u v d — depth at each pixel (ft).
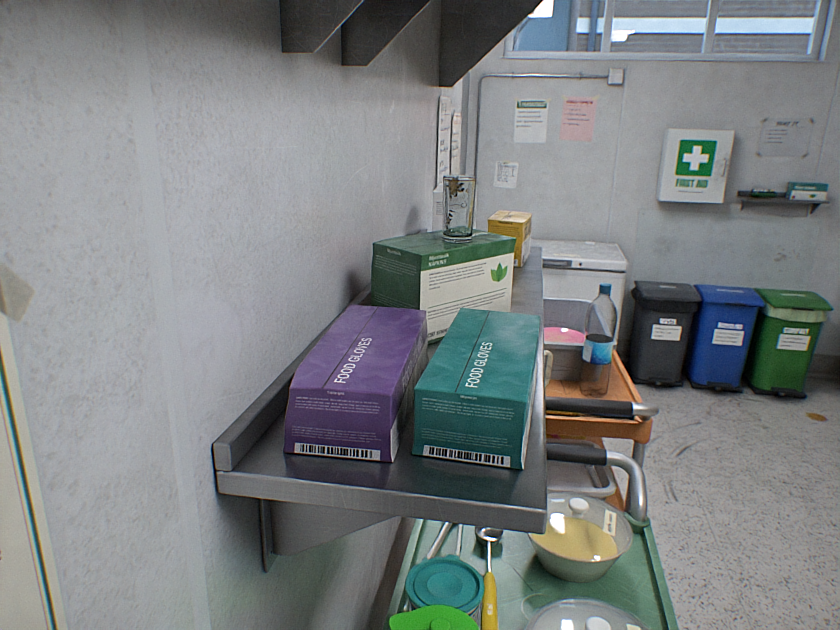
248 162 1.700
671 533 8.743
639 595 3.618
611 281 12.216
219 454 1.608
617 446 10.979
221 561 1.723
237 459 1.652
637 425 5.508
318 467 1.652
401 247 2.480
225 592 1.763
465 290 2.582
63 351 1.066
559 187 13.838
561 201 13.924
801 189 12.669
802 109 12.550
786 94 12.516
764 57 12.636
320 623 2.722
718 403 12.692
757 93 12.599
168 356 1.376
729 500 9.519
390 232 3.500
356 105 2.662
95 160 1.108
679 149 12.724
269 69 1.786
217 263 1.572
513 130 13.629
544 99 13.324
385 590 4.181
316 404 1.658
